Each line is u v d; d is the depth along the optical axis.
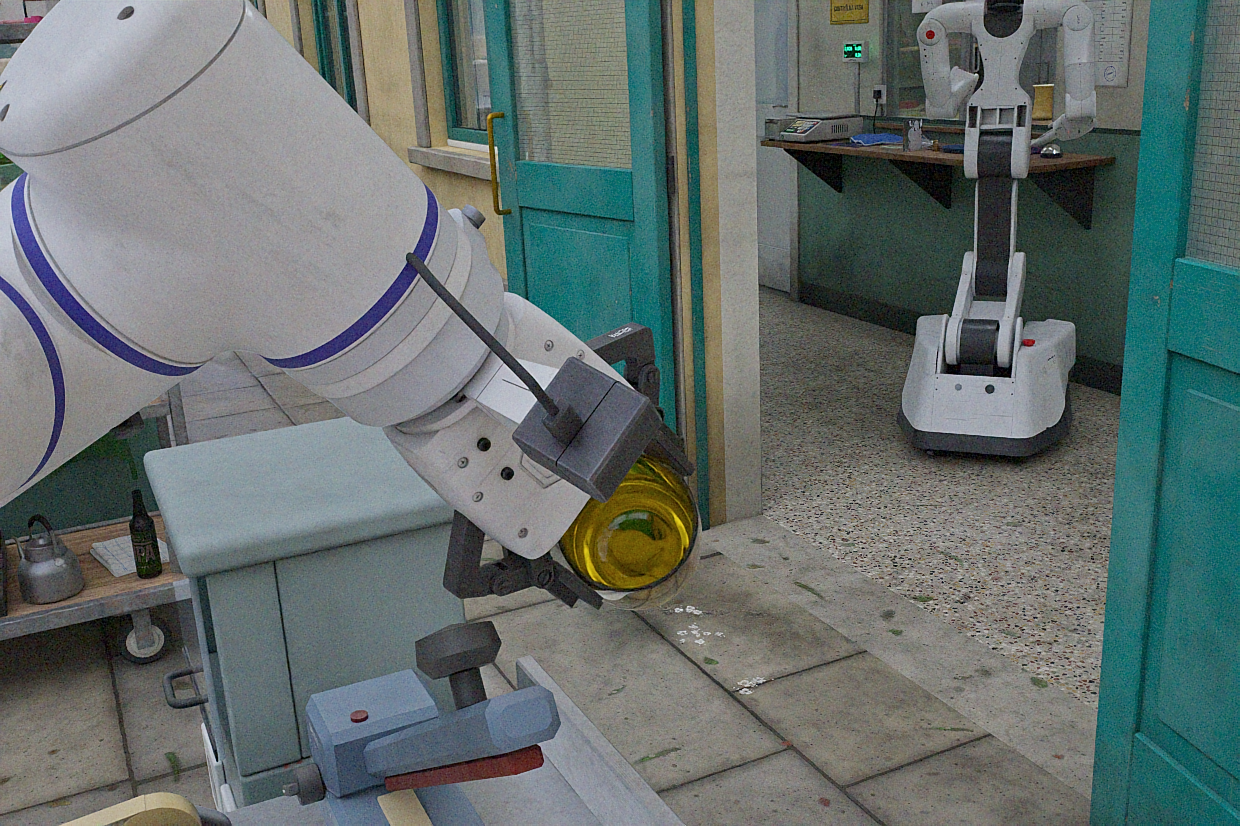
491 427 0.556
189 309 0.458
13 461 0.425
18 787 2.516
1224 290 1.718
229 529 0.945
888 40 5.615
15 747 2.665
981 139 4.058
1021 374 3.940
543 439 0.480
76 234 0.443
